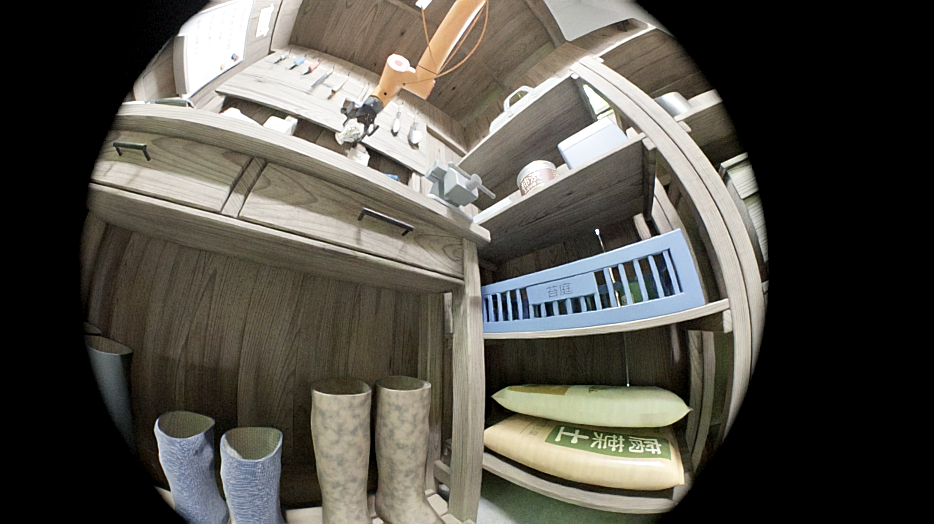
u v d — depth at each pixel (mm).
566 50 651
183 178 139
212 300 320
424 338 508
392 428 284
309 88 561
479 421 332
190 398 219
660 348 330
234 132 170
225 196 180
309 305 469
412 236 362
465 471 280
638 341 397
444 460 461
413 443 278
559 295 342
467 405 334
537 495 311
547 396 383
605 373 457
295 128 541
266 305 401
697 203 128
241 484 113
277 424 328
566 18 75
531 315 387
